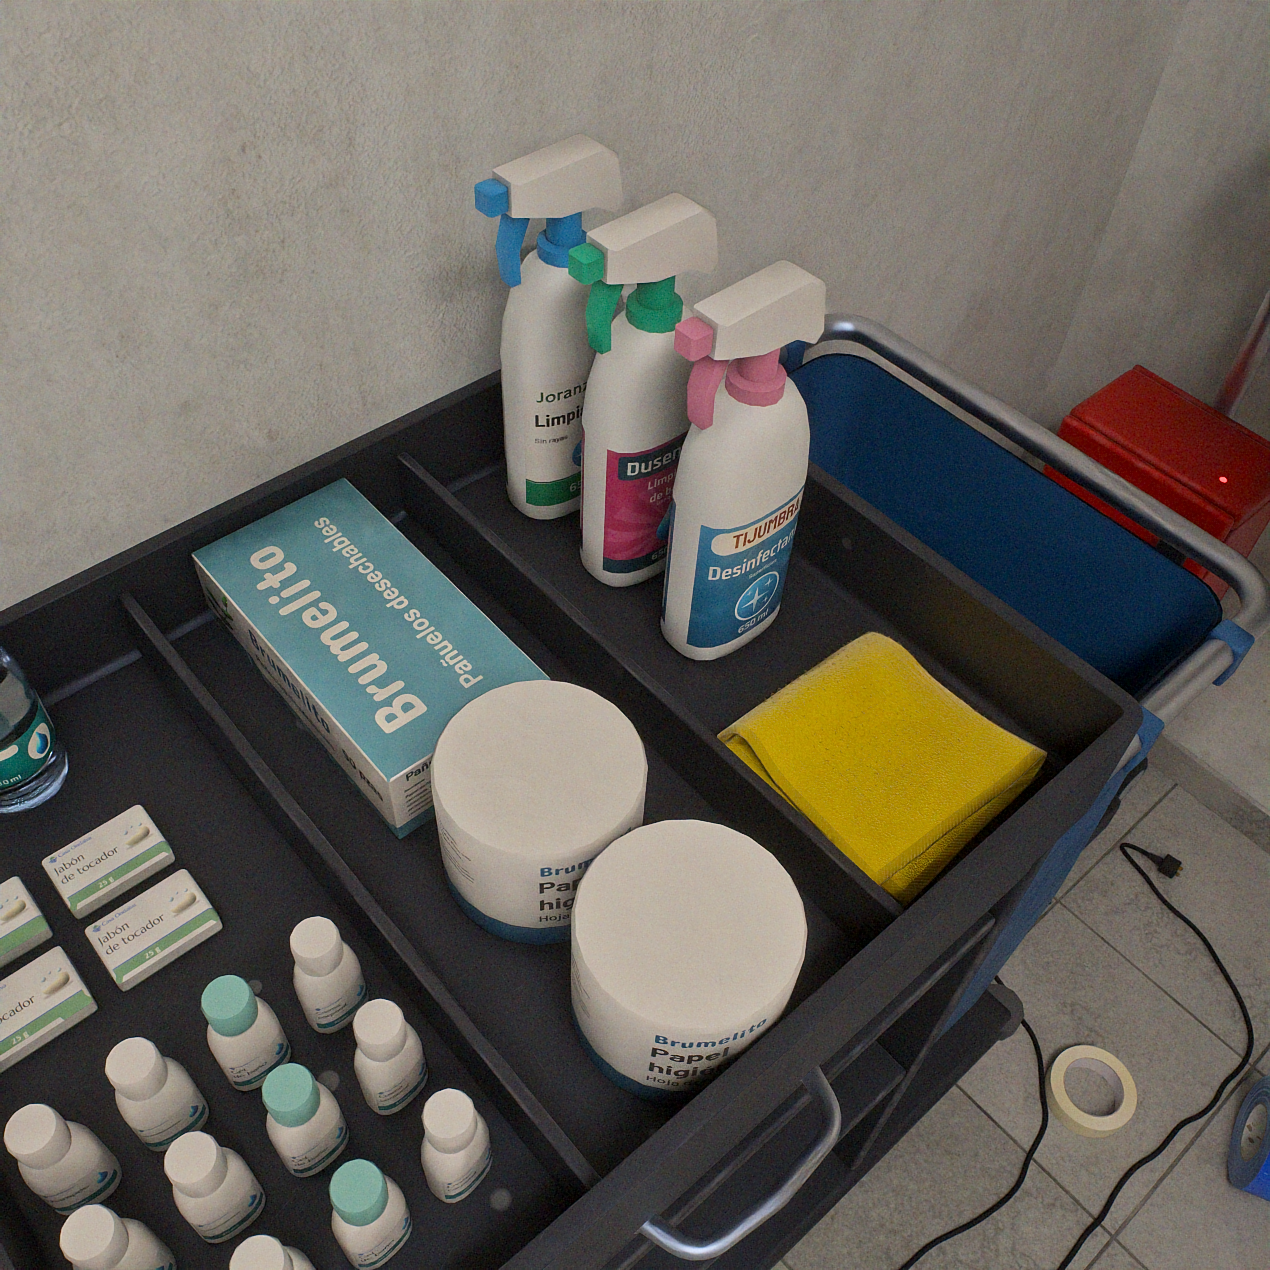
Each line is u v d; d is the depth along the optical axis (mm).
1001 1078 1608
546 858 604
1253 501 1324
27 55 586
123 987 644
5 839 705
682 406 752
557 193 713
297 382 827
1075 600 1051
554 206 718
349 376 855
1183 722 1868
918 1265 1454
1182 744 1891
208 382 778
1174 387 1448
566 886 628
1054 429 1785
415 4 711
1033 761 750
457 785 627
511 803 623
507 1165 600
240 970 660
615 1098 624
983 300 1449
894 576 810
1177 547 952
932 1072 1442
